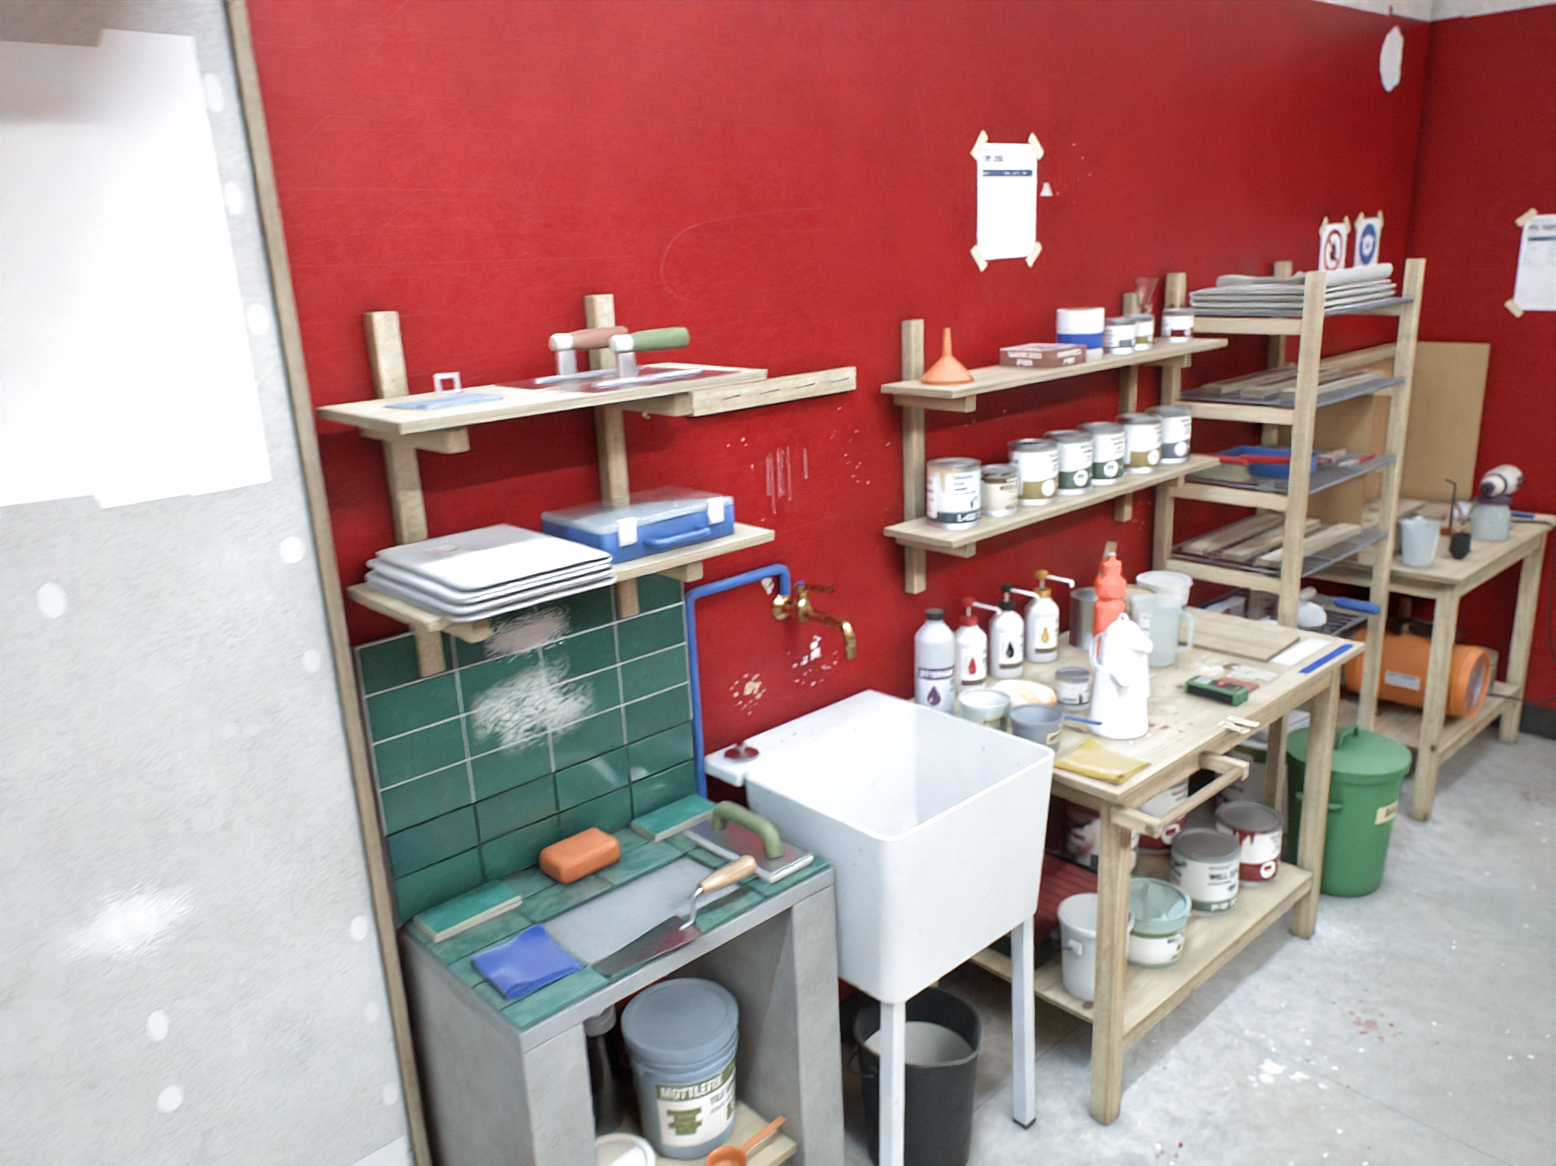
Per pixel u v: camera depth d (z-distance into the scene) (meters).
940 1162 2.326
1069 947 2.531
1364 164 3.796
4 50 1.313
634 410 1.842
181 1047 1.652
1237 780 3.610
